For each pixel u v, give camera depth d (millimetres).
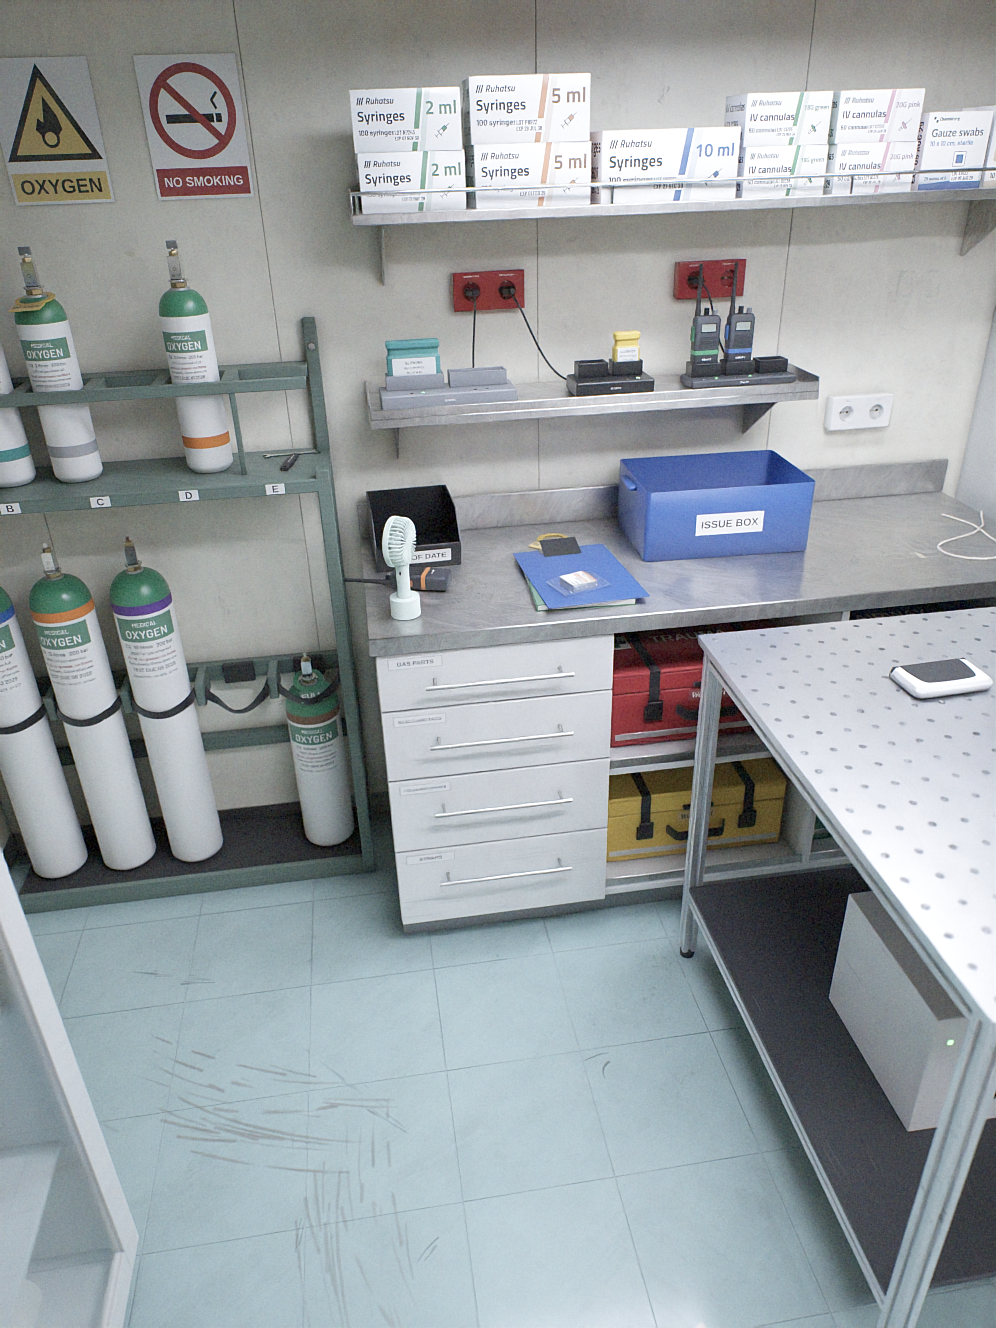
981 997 1091
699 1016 2144
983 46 2107
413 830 2165
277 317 2154
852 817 1388
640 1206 1764
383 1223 1750
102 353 2135
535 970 2280
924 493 2592
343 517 2399
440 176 1841
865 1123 1648
